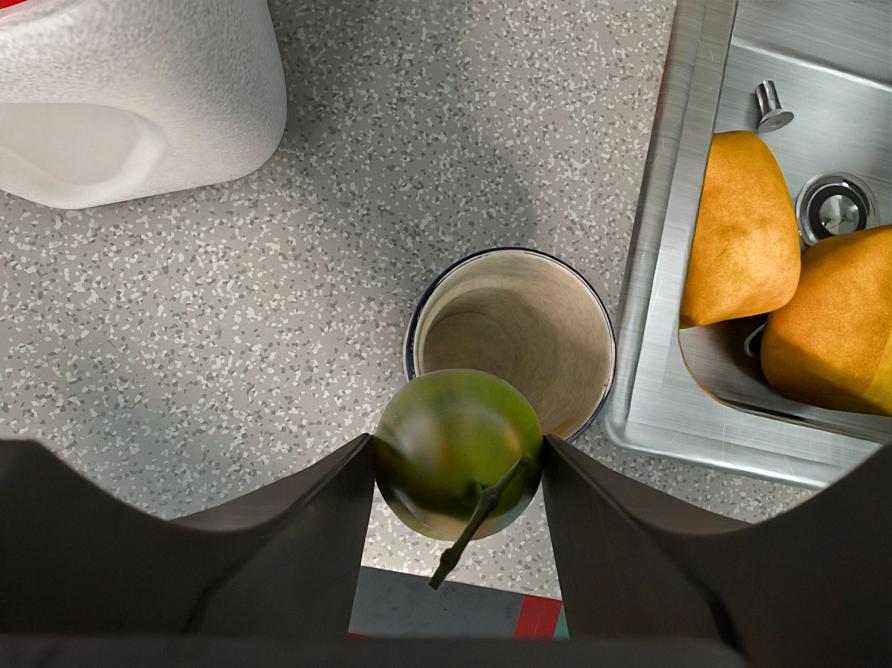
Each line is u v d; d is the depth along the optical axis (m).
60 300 0.298
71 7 0.166
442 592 0.965
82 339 0.298
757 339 0.537
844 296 0.451
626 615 0.082
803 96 0.558
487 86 0.336
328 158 0.321
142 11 0.177
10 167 0.231
